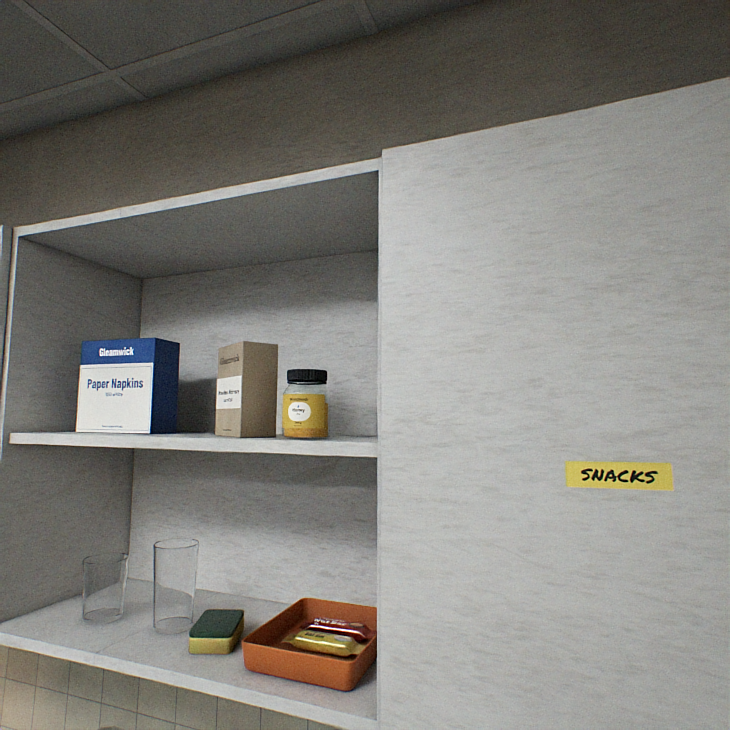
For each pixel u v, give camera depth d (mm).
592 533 517
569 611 518
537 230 567
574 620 515
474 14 976
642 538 501
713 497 483
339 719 617
